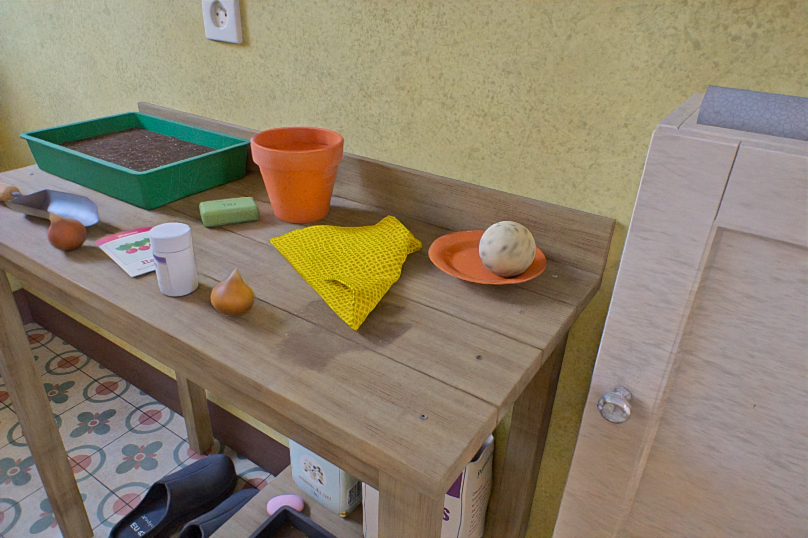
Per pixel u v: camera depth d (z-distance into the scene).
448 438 0.447
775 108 0.424
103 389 1.629
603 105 0.630
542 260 0.678
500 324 0.590
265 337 0.555
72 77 1.209
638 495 0.588
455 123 0.741
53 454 1.084
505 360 0.537
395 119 0.791
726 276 0.459
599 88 0.626
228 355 0.529
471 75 0.703
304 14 0.810
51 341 1.817
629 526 0.610
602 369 0.547
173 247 0.586
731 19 0.536
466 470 0.799
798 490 0.492
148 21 1.004
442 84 0.730
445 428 0.456
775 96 0.428
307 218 0.790
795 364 0.455
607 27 0.598
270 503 1.059
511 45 0.662
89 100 1.206
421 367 0.524
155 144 0.964
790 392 0.465
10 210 0.797
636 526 0.605
